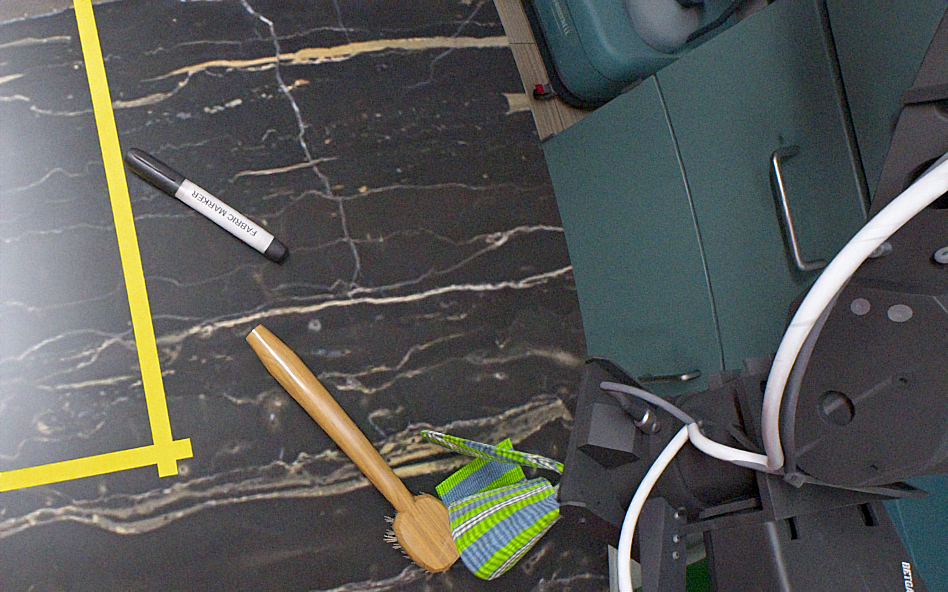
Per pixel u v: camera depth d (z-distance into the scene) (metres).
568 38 1.189
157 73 0.625
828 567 0.255
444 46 0.627
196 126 0.623
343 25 0.627
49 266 0.619
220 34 0.627
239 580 0.610
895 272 0.215
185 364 0.616
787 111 0.670
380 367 0.616
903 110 0.209
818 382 0.233
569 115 1.366
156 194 0.621
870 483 0.218
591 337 1.198
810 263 0.660
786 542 0.258
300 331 0.617
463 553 0.481
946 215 0.203
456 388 0.615
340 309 0.618
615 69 1.124
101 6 0.628
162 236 0.620
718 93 0.755
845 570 0.254
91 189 0.621
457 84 0.625
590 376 0.387
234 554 0.611
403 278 0.619
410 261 0.619
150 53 0.626
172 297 0.618
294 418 0.615
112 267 0.619
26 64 0.626
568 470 0.368
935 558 0.667
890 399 0.210
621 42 1.100
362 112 0.624
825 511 0.261
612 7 1.101
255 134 0.623
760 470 0.258
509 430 0.614
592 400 0.383
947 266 0.204
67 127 0.623
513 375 0.616
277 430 0.614
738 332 0.808
